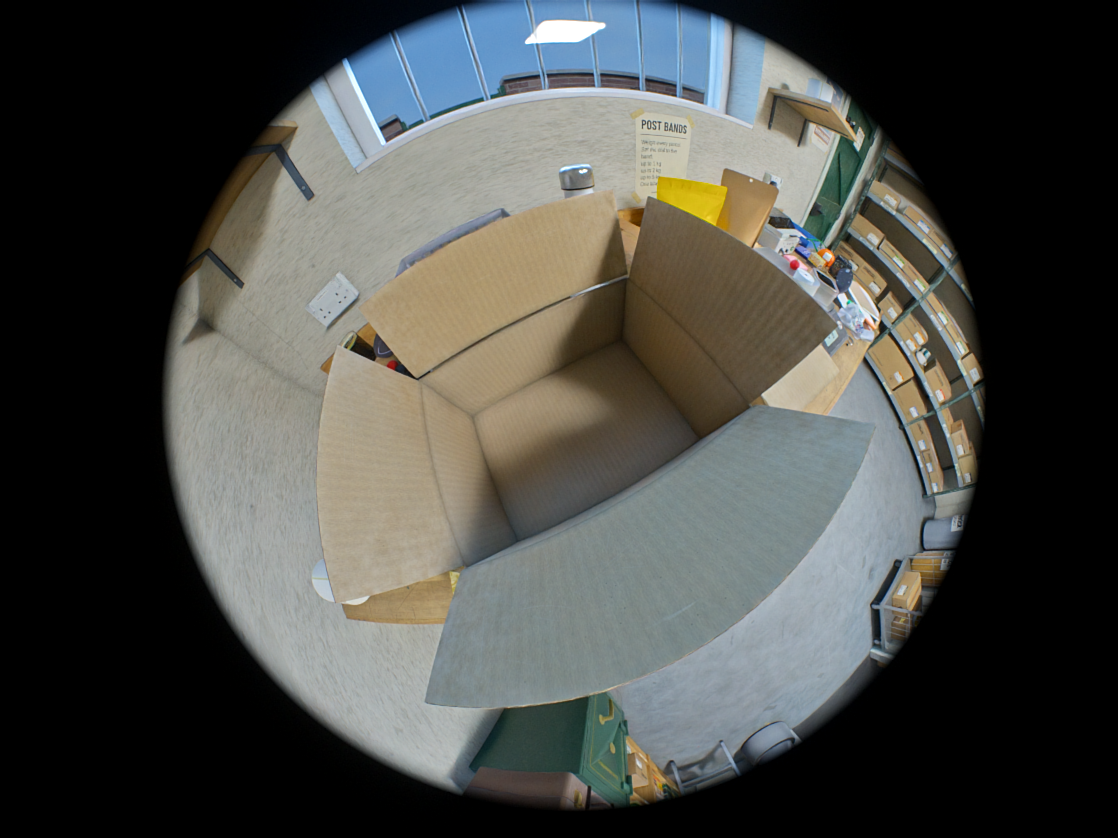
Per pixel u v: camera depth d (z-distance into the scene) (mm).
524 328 249
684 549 84
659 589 71
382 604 207
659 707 427
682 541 89
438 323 196
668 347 251
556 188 395
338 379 119
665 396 313
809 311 86
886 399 856
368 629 253
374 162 163
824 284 263
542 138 271
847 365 278
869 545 486
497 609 88
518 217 161
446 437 230
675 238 159
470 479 235
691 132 286
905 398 607
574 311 264
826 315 76
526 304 225
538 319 248
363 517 91
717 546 75
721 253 128
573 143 298
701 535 86
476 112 173
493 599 97
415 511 132
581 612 74
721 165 386
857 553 514
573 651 55
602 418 312
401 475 140
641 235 193
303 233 165
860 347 287
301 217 138
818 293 290
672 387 289
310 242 192
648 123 266
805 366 211
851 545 566
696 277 163
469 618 84
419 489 149
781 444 102
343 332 414
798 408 191
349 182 161
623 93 189
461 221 378
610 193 170
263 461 211
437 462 189
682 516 104
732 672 454
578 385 339
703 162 379
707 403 227
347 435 110
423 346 202
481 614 86
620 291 268
